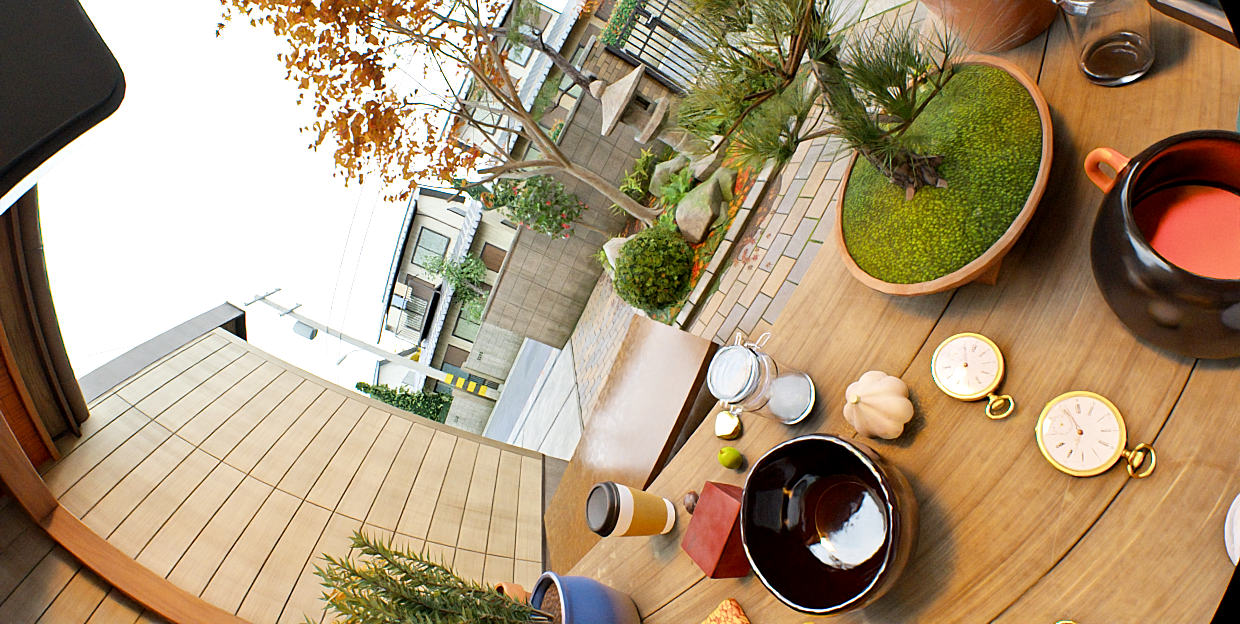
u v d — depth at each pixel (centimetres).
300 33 99.4
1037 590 5.6
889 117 12.2
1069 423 7.4
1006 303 12.9
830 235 29.8
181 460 74.6
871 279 19.9
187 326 121.1
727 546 21.9
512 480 172.0
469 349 1170.9
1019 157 10.7
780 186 141.0
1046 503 7.3
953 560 10.4
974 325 14.6
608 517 30.1
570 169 255.2
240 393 117.9
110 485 45.7
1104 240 6.1
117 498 45.3
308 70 129.6
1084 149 8.2
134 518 46.3
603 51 288.3
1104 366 6.5
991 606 7.2
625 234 355.9
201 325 128.8
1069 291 9.1
